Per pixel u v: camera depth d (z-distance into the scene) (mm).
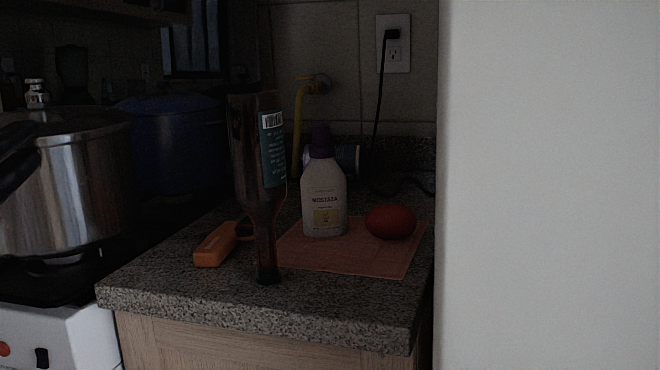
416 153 1103
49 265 779
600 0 311
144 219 914
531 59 333
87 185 696
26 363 690
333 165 746
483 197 368
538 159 349
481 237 377
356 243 749
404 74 1079
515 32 331
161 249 763
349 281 642
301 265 689
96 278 699
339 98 1139
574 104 332
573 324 374
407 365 579
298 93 1028
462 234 381
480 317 396
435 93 1070
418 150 1100
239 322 606
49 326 653
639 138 326
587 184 344
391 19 1049
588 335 373
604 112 328
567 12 319
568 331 377
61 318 645
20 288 717
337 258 703
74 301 676
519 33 331
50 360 672
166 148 927
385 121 1121
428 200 921
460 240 383
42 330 659
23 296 695
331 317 565
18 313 665
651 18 306
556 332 380
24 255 687
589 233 352
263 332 599
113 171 728
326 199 751
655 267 345
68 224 691
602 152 335
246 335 641
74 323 651
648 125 322
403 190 982
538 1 322
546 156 347
